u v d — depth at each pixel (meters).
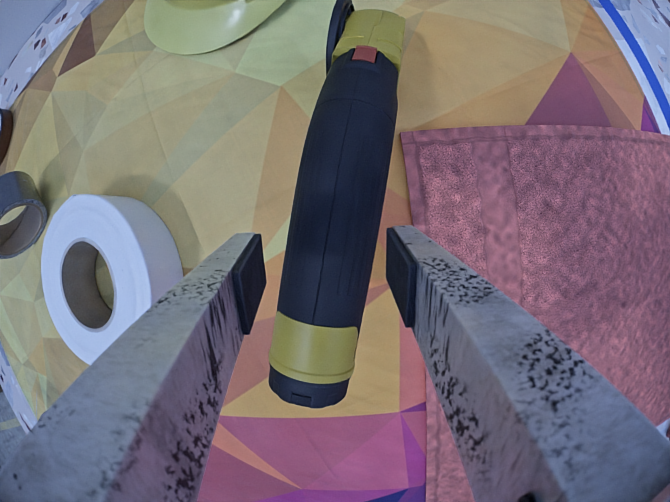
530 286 0.247
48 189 0.291
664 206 0.223
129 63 0.269
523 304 0.248
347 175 0.129
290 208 0.265
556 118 0.236
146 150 0.273
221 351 0.067
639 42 0.210
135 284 0.225
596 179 0.232
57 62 0.280
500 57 0.237
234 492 0.297
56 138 0.286
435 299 0.067
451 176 0.247
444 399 0.059
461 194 0.247
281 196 0.265
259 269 0.104
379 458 0.276
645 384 0.237
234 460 0.291
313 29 0.251
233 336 0.077
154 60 0.266
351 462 0.279
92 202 0.226
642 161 0.223
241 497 0.297
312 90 0.255
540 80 0.234
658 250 0.227
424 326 0.075
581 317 0.243
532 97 0.237
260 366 0.278
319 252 0.132
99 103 0.276
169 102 0.268
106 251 0.227
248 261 0.090
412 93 0.248
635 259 0.232
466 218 0.248
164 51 0.265
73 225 0.230
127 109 0.273
